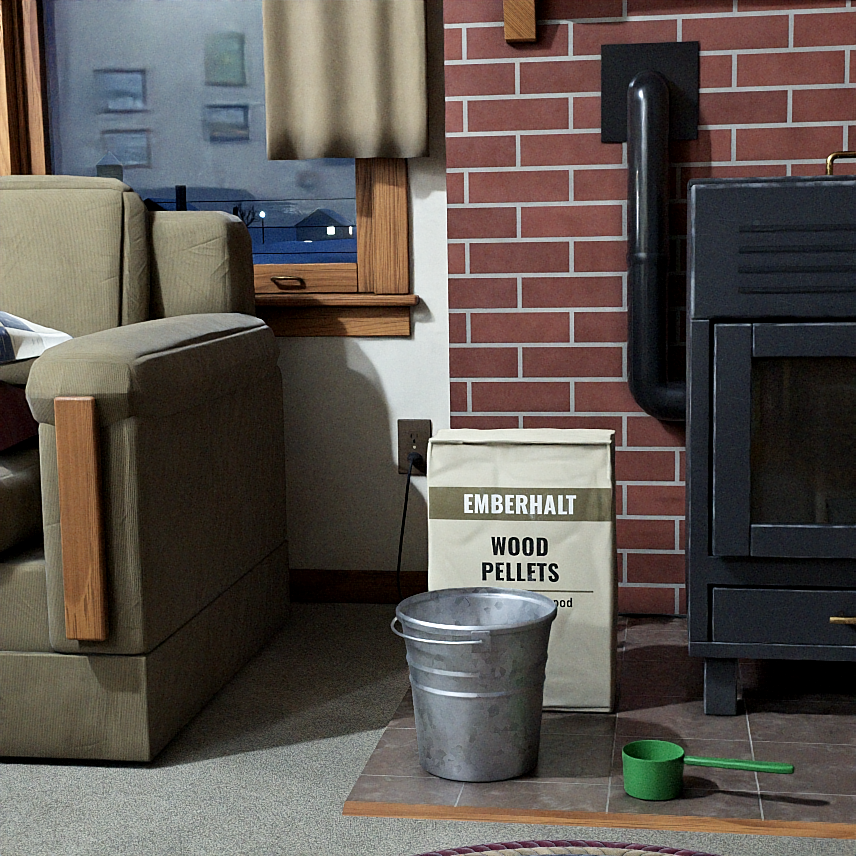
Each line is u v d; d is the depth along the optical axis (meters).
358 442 3.076
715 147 2.812
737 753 2.166
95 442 2.084
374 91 2.878
